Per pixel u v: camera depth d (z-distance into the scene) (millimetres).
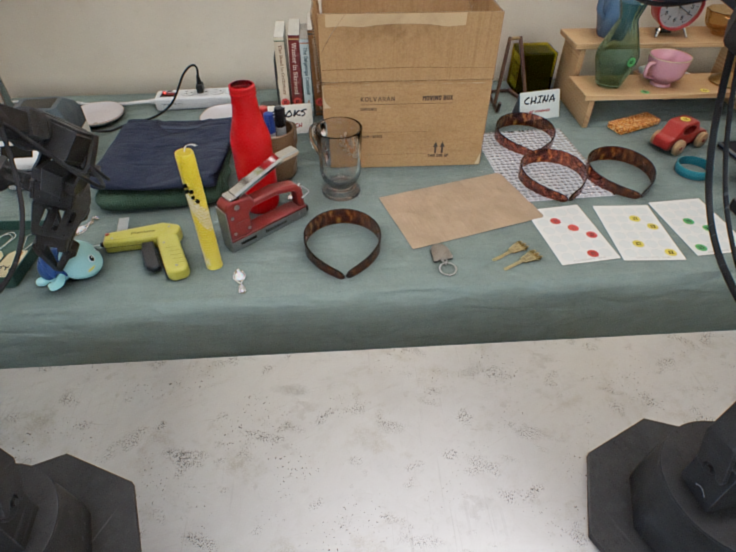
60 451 550
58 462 531
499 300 796
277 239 865
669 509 438
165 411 586
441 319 812
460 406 591
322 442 558
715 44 1157
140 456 546
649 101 1266
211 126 1054
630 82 1160
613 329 873
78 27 1204
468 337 850
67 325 751
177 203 914
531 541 483
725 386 612
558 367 632
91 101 1264
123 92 1314
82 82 1288
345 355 646
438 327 825
